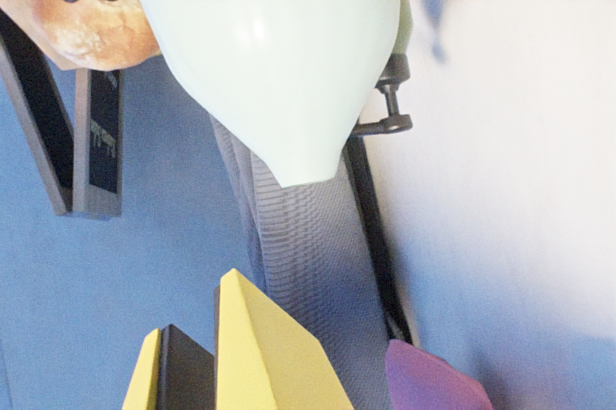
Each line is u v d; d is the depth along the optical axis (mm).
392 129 504
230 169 1077
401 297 983
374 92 929
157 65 1689
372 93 941
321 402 82
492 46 546
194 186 1689
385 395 915
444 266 764
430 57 690
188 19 306
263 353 78
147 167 1679
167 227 1679
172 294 1675
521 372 604
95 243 1661
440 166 718
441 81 671
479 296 673
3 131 1649
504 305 615
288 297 919
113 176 1514
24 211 1648
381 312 916
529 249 545
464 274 705
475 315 694
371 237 1021
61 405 1641
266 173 916
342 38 304
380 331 910
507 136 548
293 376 81
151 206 1677
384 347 910
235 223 1695
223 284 95
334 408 84
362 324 912
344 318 923
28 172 1651
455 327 764
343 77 314
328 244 913
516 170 543
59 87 1665
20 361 1636
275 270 916
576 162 452
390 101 510
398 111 511
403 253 929
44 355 1641
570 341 505
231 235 1693
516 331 599
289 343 90
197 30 304
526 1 480
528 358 584
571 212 470
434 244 786
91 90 1244
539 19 467
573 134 450
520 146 528
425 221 805
